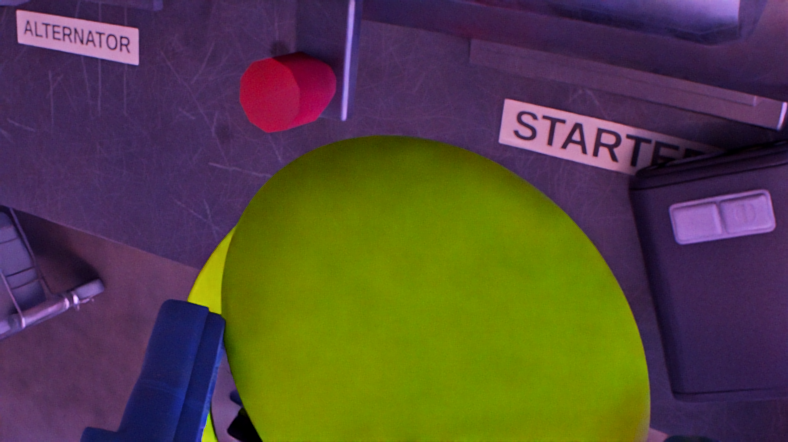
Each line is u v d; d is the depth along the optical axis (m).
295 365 0.165
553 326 0.176
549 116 0.479
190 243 0.661
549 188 0.495
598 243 0.490
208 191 0.634
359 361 0.164
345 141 0.192
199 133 0.620
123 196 0.682
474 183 0.186
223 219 0.636
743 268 0.426
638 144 0.457
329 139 0.564
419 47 0.507
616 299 0.191
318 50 0.361
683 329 0.454
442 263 0.173
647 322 0.490
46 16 0.659
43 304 1.821
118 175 0.677
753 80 0.317
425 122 0.523
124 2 0.604
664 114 0.445
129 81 0.638
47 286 1.867
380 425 0.163
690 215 0.430
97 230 0.711
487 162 0.196
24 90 0.701
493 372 0.168
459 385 0.166
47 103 0.692
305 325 0.166
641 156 0.459
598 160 0.473
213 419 0.223
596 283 0.188
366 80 0.534
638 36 0.328
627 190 0.470
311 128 0.568
